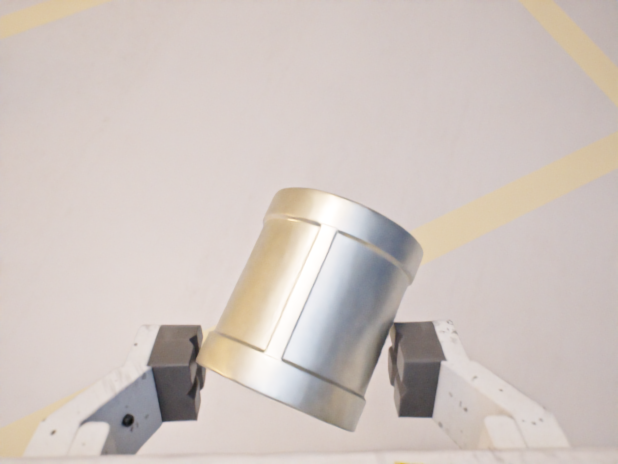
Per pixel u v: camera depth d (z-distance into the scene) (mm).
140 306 374
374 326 116
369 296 114
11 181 417
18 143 432
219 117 438
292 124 433
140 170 419
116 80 455
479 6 480
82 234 398
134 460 86
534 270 378
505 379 348
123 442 115
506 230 391
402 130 428
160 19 483
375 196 405
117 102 446
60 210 406
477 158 416
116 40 474
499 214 396
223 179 414
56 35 478
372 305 115
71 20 484
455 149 420
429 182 409
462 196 403
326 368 109
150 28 478
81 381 354
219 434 339
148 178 416
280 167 417
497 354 355
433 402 124
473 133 426
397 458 86
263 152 423
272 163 419
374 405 344
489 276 377
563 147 418
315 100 442
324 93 445
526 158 415
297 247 115
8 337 367
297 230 117
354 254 114
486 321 364
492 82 446
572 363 351
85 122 439
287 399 105
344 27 474
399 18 477
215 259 387
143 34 476
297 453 87
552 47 459
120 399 111
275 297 112
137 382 114
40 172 420
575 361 352
